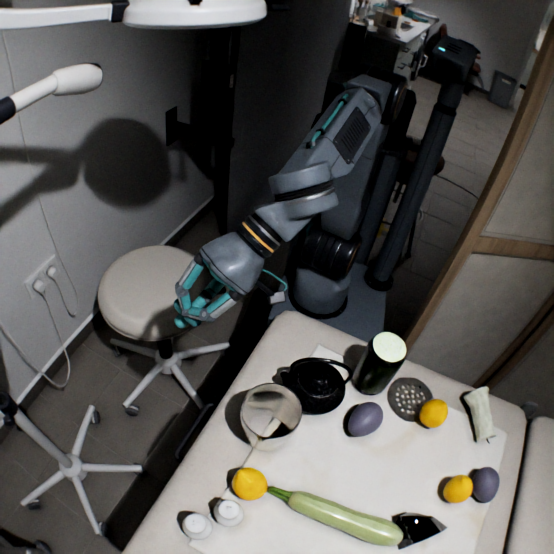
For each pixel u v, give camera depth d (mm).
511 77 4566
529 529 582
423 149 833
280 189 508
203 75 1310
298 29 1625
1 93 739
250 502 610
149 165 1531
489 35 4361
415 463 690
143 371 1496
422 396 796
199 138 1501
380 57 2532
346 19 2147
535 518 597
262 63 1480
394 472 675
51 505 1038
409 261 2146
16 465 1100
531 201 715
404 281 2034
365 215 1076
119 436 1293
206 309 536
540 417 786
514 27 4090
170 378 1495
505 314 1006
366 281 1140
